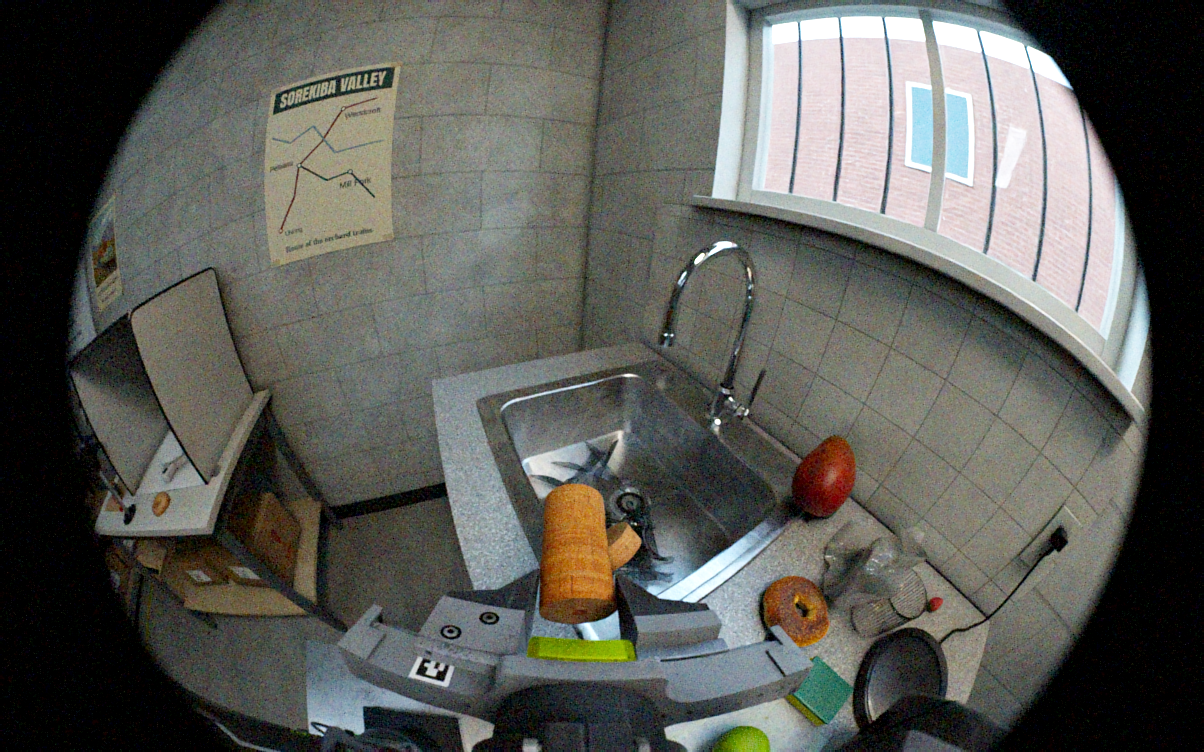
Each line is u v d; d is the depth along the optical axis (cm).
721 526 57.6
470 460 47.4
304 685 31.4
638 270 89.7
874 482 39.2
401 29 38.3
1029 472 13.0
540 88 73.6
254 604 37.4
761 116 49.3
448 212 82.9
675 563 50.3
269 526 55.3
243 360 58.5
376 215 70.5
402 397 103.4
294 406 77.7
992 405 20.1
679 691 6.9
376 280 80.3
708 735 14.7
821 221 38.5
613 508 61.0
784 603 26.1
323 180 54.5
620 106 76.1
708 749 13.1
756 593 30.3
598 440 79.5
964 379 24.4
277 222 50.7
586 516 18.8
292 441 81.1
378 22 32.0
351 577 83.8
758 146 53.4
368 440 101.9
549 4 53.2
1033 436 13.1
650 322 88.8
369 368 91.4
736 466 53.6
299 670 35.7
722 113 49.6
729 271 60.9
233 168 30.0
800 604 27.1
